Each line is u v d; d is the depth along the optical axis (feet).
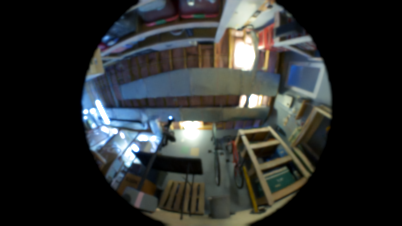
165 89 6.636
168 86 6.528
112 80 6.563
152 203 1.292
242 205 2.877
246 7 2.302
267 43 3.795
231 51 5.969
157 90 6.646
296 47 2.942
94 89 6.893
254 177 4.313
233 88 6.676
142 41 3.787
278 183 2.649
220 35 3.114
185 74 6.136
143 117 7.979
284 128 6.370
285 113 6.361
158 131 8.163
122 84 6.780
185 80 6.353
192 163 3.335
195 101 8.221
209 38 3.807
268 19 3.059
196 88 6.655
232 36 5.375
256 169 3.505
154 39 3.839
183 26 2.339
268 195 2.147
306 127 3.149
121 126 8.826
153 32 2.327
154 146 11.675
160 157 3.044
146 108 7.518
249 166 5.278
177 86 6.561
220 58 6.266
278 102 7.325
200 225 0.845
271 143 5.099
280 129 6.788
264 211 1.068
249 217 1.034
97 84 6.822
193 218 1.520
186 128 9.576
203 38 3.803
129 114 7.846
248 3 2.010
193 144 7.681
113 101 7.838
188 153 6.707
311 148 3.253
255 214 1.160
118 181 2.013
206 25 2.384
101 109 6.988
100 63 1.431
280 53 6.290
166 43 3.944
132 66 6.407
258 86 6.553
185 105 8.082
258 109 7.665
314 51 2.607
